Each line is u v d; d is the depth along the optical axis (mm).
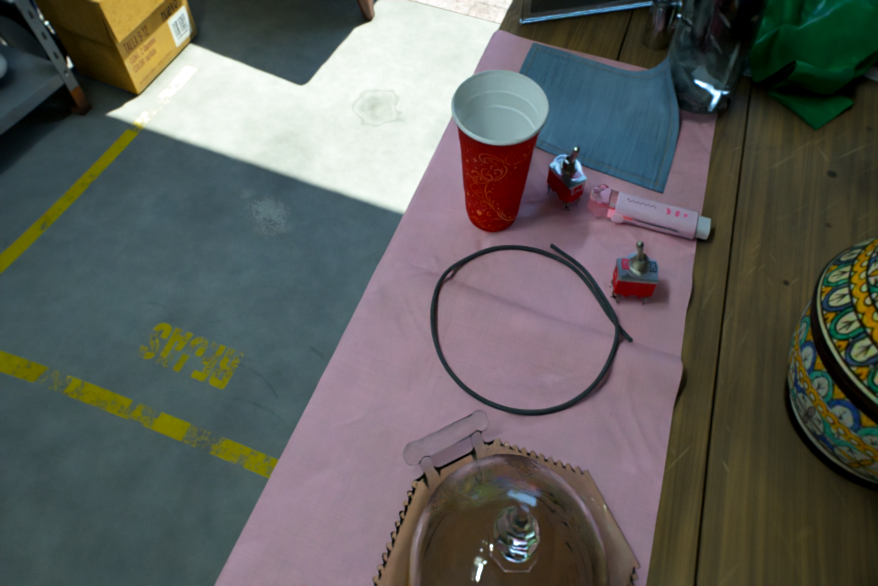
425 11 2324
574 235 568
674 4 684
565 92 676
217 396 1457
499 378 485
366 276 1655
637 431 464
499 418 467
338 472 443
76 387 1466
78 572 1253
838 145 638
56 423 1418
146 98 2021
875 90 683
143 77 2021
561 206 587
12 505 1324
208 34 2214
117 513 1312
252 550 412
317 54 2171
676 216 559
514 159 492
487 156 488
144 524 1300
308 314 1585
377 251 1702
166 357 1511
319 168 1871
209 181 1831
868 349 373
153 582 1241
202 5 2306
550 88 679
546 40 730
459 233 567
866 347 374
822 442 435
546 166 616
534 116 515
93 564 1260
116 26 1872
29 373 1484
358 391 477
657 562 415
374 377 484
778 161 625
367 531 421
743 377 492
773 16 705
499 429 462
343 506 430
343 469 444
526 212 582
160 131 1941
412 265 544
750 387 487
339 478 441
